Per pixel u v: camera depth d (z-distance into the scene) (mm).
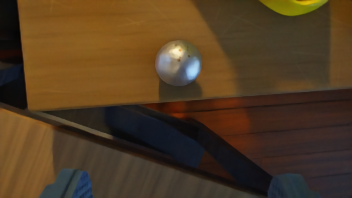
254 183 665
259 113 1196
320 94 1219
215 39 382
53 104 365
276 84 398
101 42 365
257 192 529
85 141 453
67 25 358
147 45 372
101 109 966
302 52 398
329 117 1235
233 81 390
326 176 1262
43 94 363
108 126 975
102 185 464
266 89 397
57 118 935
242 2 381
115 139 949
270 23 388
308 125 1227
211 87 387
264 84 396
